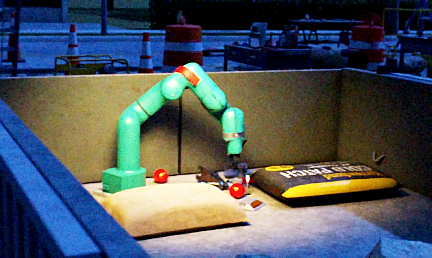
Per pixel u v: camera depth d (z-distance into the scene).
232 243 2.035
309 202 2.419
